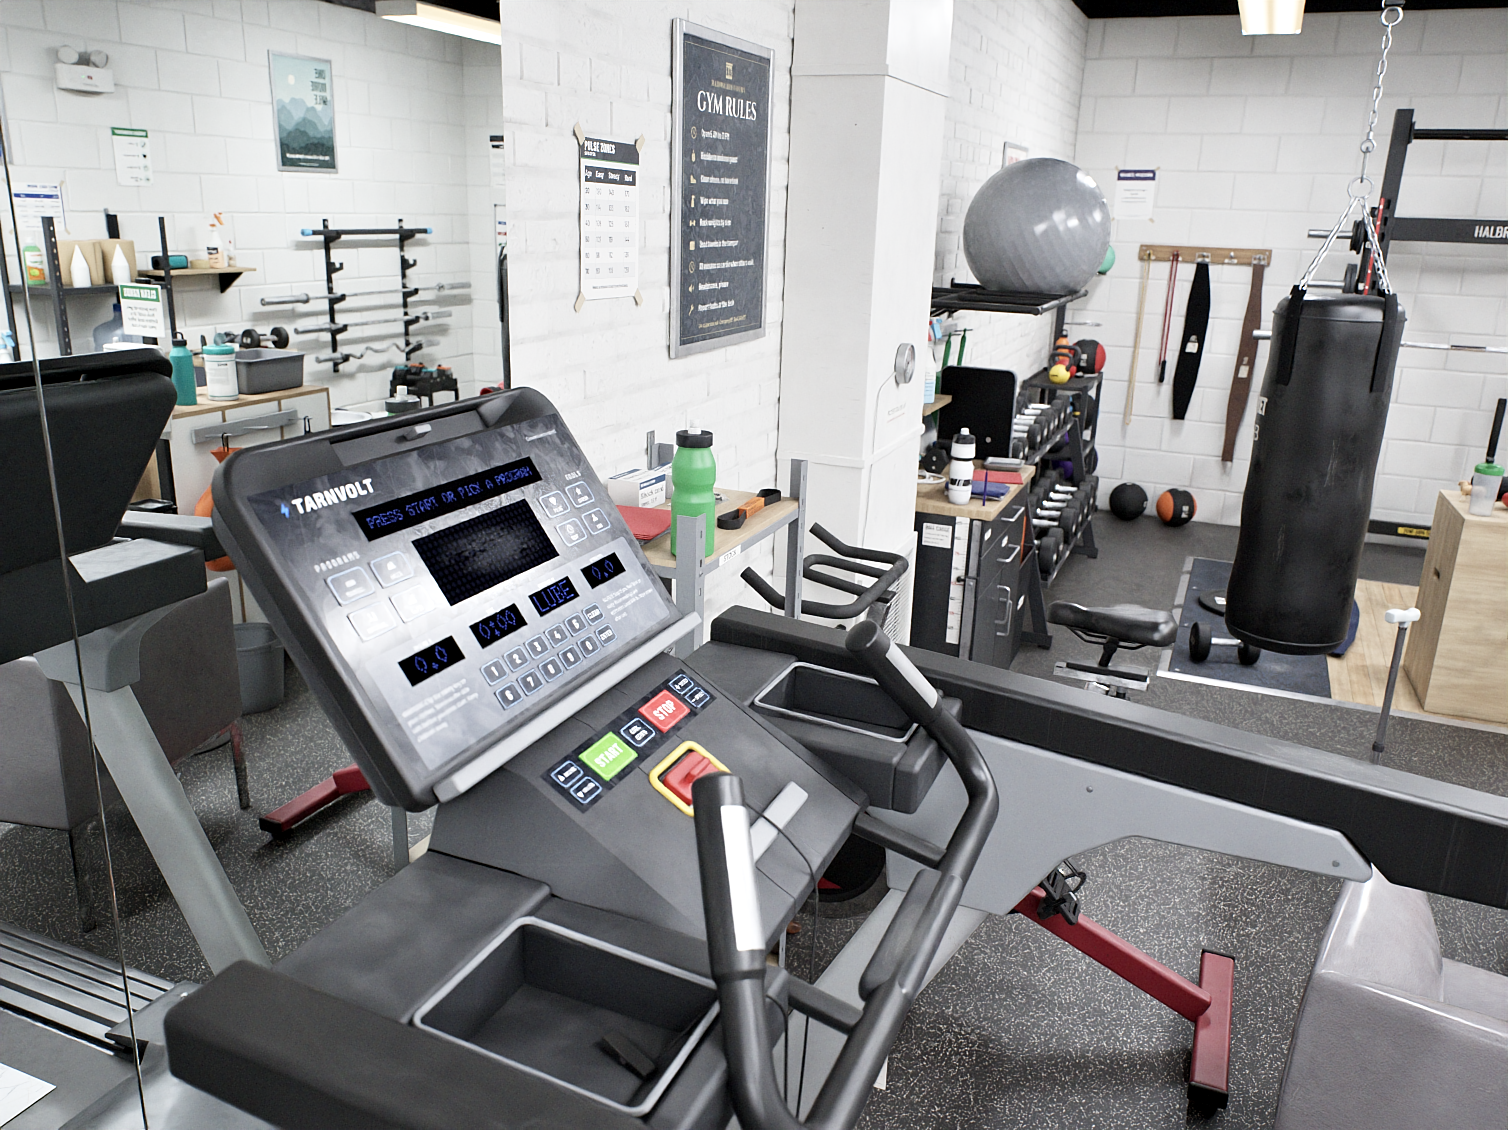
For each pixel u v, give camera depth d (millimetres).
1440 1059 1677
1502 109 6153
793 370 3085
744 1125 863
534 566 1291
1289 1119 1822
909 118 3023
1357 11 6284
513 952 1017
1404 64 6266
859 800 1355
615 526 1453
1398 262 6508
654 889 1071
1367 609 5699
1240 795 1437
